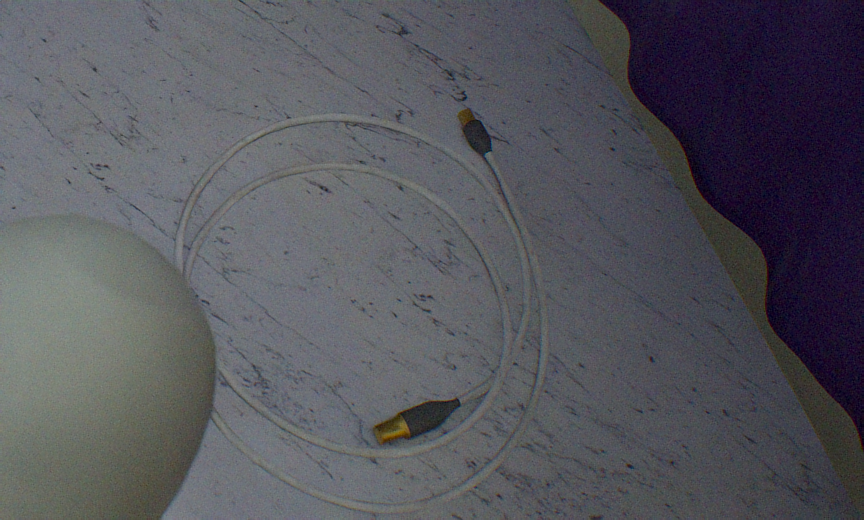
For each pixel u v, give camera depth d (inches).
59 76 26.63
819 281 21.51
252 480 21.20
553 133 25.99
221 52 27.15
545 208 24.81
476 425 21.88
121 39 27.31
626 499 20.98
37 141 25.57
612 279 23.79
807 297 21.92
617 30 57.38
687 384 22.38
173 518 20.76
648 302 23.48
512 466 21.39
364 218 24.59
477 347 22.85
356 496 21.04
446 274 23.82
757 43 22.58
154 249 10.77
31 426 9.27
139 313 9.68
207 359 10.20
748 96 22.89
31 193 24.78
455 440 21.70
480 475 21.10
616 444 21.64
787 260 23.06
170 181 25.04
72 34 27.37
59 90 26.40
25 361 9.40
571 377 22.48
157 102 26.26
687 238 24.40
